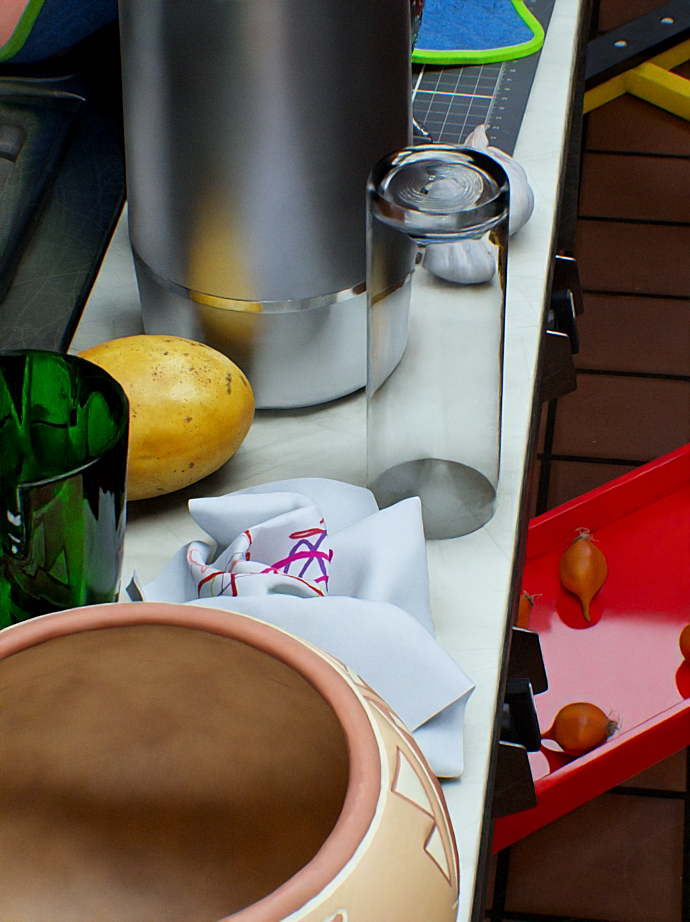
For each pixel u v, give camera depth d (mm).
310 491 924
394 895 653
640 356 2533
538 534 2245
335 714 693
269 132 913
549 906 1928
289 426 998
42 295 1075
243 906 771
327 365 988
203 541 939
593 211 2763
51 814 778
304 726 764
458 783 833
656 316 2592
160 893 777
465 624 899
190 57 901
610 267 2669
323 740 762
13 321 1058
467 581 919
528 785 1160
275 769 774
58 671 765
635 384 2493
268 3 881
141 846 783
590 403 2467
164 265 970
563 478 2369
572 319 1455
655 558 2259
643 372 2512
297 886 637
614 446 2409
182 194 941
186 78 908
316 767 766
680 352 2538
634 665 2141
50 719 774
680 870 1958
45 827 777
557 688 2118
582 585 2192
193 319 977
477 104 1207
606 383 2495
